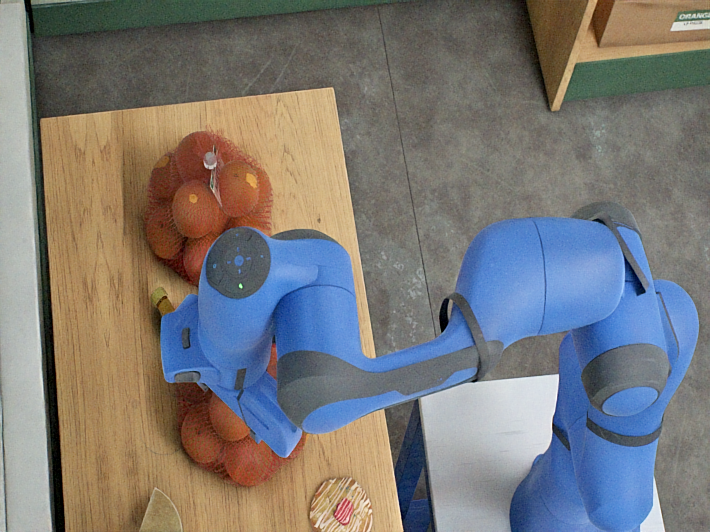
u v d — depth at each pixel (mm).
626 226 1616
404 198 3196
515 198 3231
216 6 3286
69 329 2120
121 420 2072
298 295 1446
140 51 3269
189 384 2028
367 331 2178
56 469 2788
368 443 2104
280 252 1433
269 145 2291
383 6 3404
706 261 3225
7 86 2077
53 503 2677
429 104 3307
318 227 2241
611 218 1602
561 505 2027
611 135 3333
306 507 2052
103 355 2109
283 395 1428
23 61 2101
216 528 2024
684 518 2966
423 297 3101
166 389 2100
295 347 1428
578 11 3088
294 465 2076
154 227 2134
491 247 1489
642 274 1591
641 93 3393
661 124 3363
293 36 3338
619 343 1557
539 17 3365
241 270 1409
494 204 3218
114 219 2203
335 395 1411
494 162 3264
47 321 2909
